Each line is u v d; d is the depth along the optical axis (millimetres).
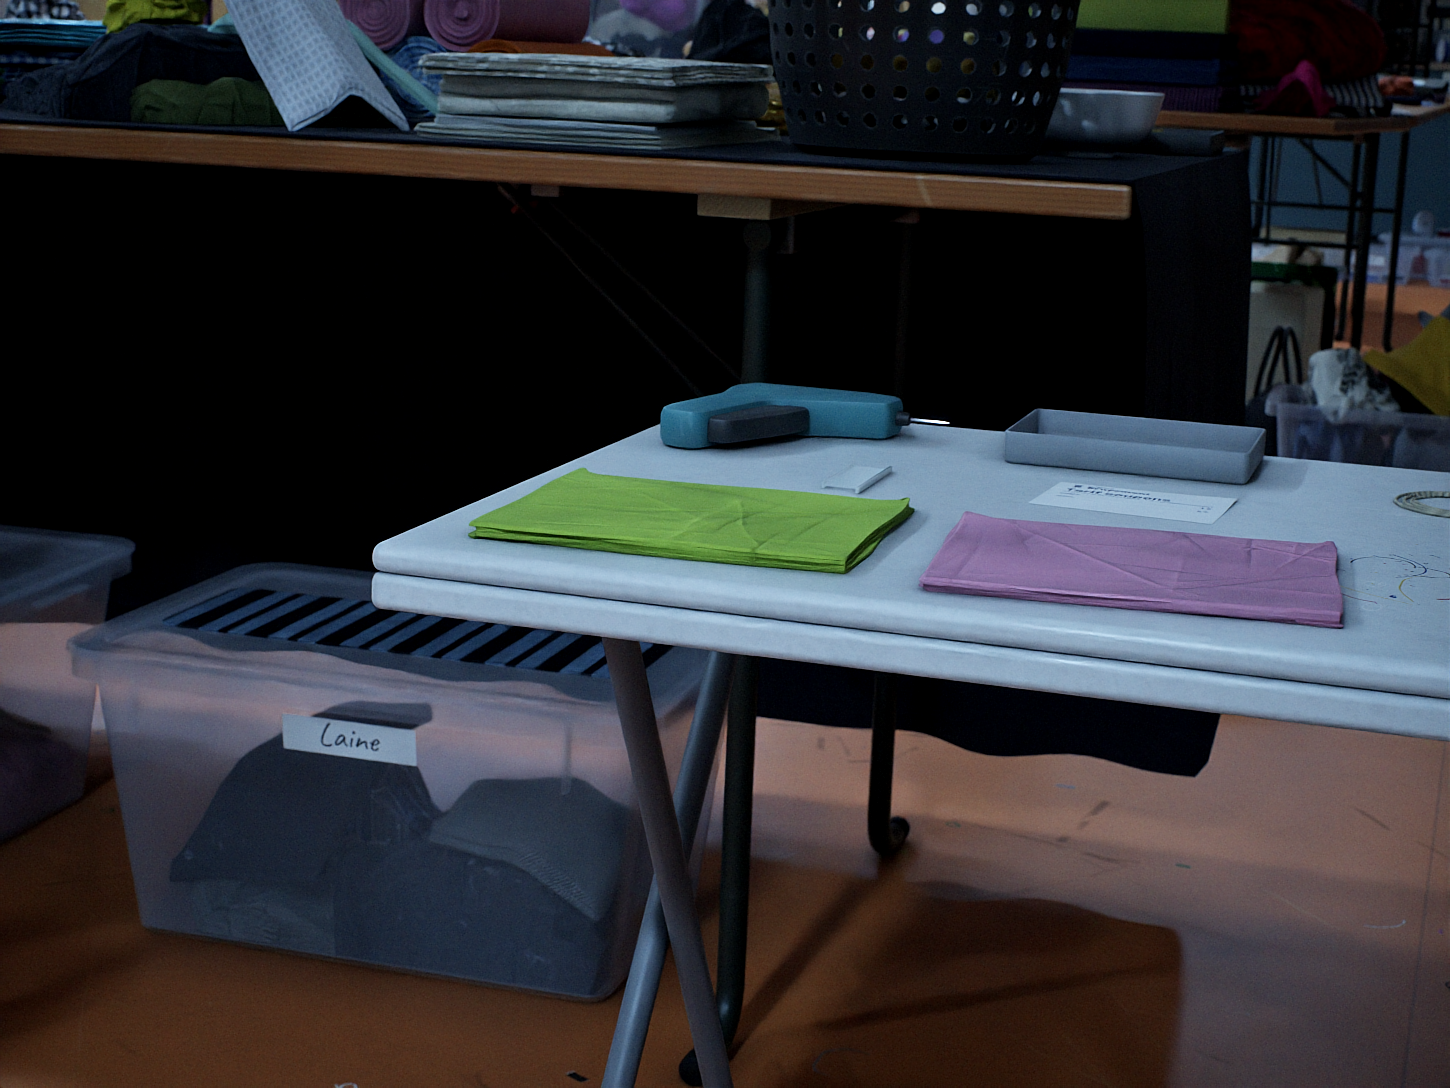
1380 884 2458
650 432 1493
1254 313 5363
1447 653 1018
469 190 2593
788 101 1830
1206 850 2544
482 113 1872
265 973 2112
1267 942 2283
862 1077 1948
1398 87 6506
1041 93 1787
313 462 2761
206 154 1887
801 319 2508
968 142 1778
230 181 2687
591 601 1123
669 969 2160
